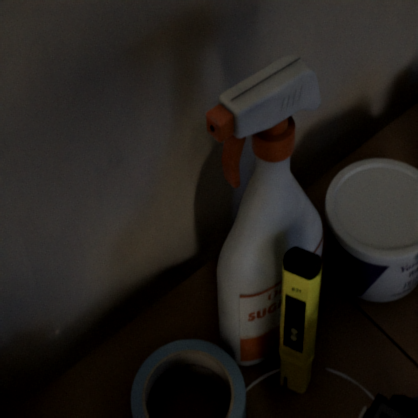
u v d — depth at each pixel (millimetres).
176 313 778
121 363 748
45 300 714
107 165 677
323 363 738
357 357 740
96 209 696
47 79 586
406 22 881
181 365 721
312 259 619
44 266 689
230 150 574
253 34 716
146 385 691
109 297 776
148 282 807
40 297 707
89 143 649
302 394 720
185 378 735
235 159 575
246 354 721
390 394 716
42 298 709
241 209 646
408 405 555
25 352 733
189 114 714
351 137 931
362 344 748
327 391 721
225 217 840
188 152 741
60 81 595
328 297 781
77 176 659
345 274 768
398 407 550
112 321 800
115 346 759
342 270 769
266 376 732
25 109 586
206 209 809
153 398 719
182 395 725
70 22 573
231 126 549
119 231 733
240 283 658
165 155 721
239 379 691
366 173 779
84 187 672
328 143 903
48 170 634
